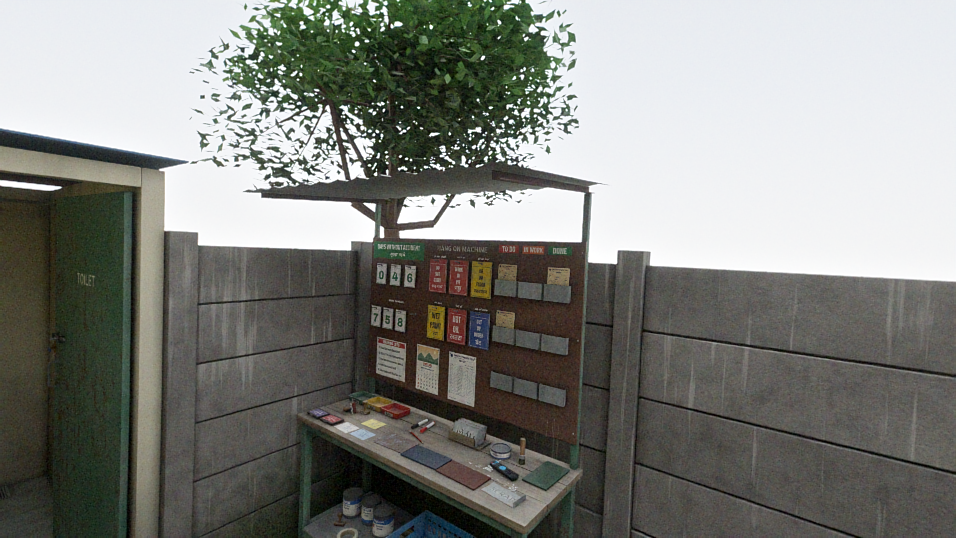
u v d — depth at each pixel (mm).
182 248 1999
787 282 1571
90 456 2172
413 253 2529
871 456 1436
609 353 1966
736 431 1666
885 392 1414
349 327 2829
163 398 2010
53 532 2511
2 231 2964
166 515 2015
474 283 2233
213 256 2140
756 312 1628
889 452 1410
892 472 1406
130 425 2018
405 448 2056
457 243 2322
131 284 2005
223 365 2208
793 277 1560
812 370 1526
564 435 1943
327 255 2662
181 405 2035
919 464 1379
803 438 1545
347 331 2818
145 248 1935
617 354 1911
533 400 2040
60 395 2433
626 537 1893
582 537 2050
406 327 2568
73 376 2309
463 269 2279
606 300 1972
